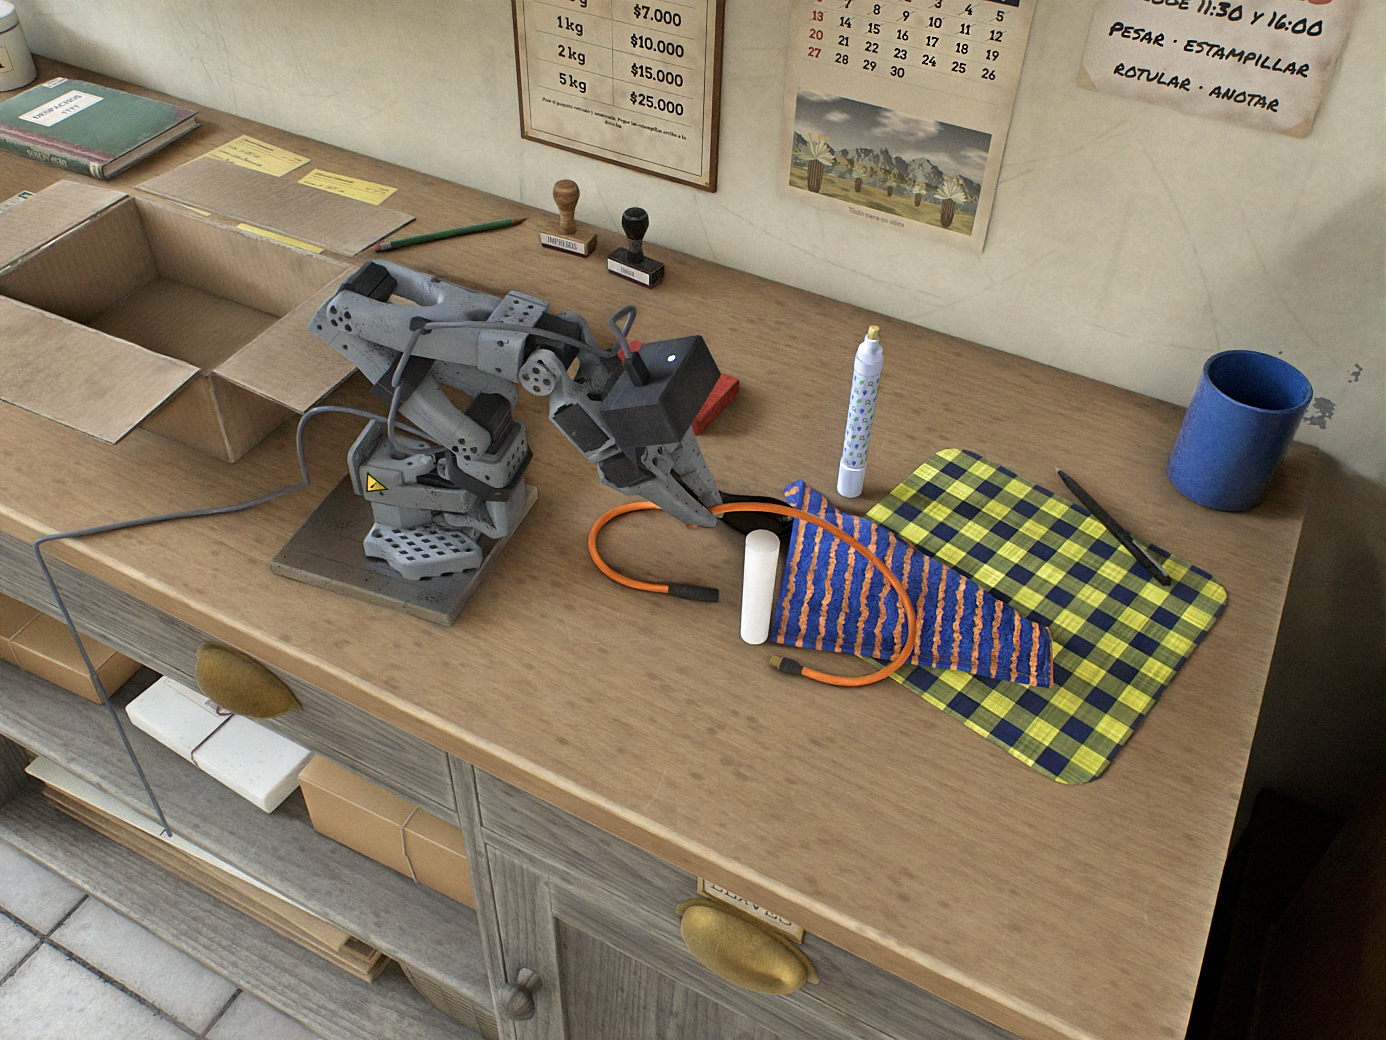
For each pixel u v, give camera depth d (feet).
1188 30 2.993
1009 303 3.689
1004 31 3.204
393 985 5.002
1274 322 3.337
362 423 3.426
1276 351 3.383
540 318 2.568
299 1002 4.937
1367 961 2.834
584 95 3.947
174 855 5.270
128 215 3.730
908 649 2.825
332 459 3.310
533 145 4.199
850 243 3.829
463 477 2.782
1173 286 3.412
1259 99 3.010
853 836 2.500
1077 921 2.378
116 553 3.024
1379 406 3.338
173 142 4.618
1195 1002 4.214
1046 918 2.380
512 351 2.499
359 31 4.265
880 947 2.352
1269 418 3.045
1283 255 3.219
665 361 2.393
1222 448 3.146
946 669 2.829
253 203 3.682
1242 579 3.083
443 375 2.763
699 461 2.744
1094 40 3.111
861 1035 2.709
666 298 3.942
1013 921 2.373
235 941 5.119
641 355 2.459
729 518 3.156
